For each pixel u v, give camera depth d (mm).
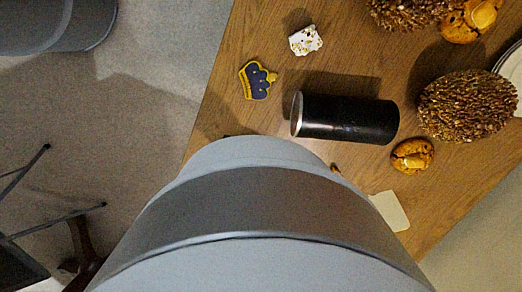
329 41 477
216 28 1144
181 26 1140
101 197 1527
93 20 1008
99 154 1405
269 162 52
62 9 845
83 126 1335
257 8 452
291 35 453
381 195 622
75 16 913
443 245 722
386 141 465
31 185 1481
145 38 1159
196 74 1229
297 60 490
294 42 428
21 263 1133
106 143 1378
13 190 1493
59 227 1614
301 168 52
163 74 1227
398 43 480
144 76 1230
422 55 490
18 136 1355
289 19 460
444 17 451
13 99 1273
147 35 1154
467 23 453
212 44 1172
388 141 465
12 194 1504
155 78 1235
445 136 458
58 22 861
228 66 493
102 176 1465
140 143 1381
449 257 696
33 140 1365
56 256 1714
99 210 1567
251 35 470
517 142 571
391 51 486
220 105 526
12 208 1545
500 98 402
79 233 1517
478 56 494
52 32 873
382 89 517
